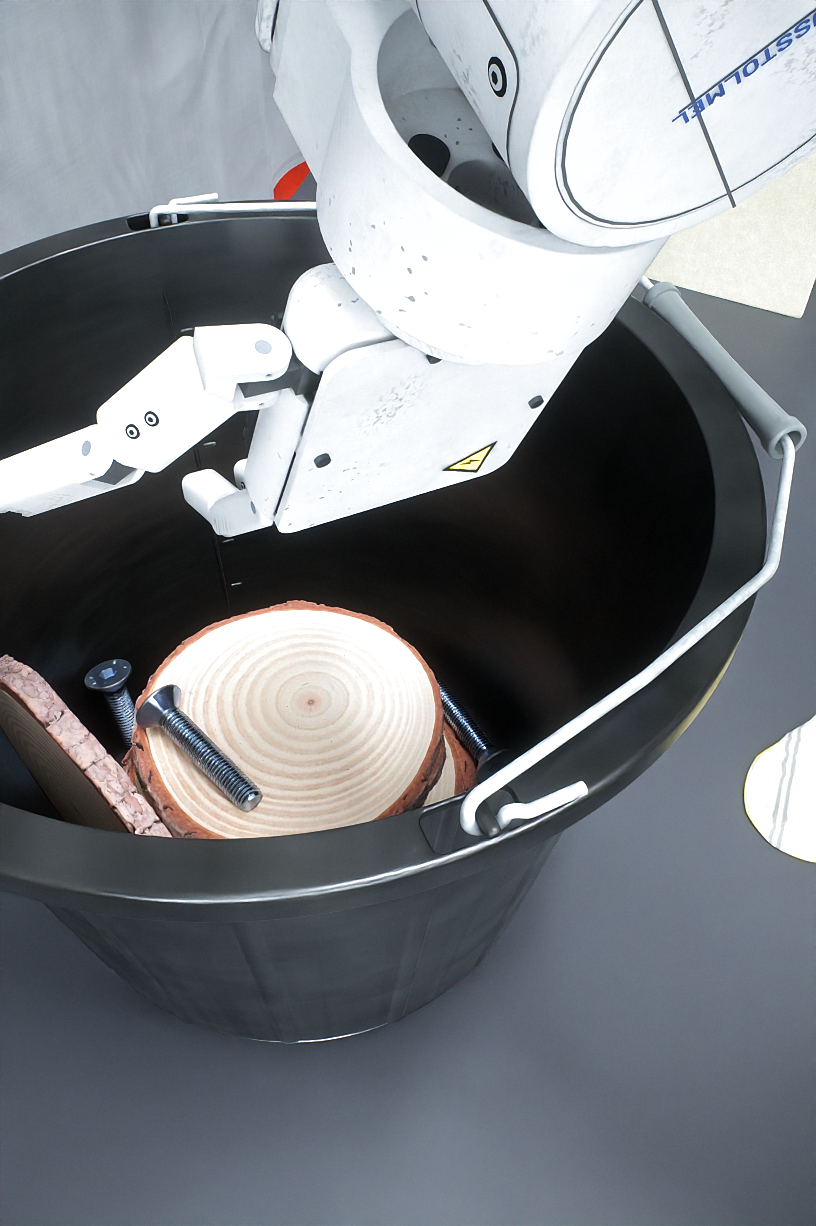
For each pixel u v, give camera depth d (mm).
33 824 253
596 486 438
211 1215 432
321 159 216
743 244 859
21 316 427
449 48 160
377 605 587
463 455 300
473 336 207
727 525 327
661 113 154
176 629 570
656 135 159
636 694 283
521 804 253
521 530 496
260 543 560
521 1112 461
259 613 511
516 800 261
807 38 153
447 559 544
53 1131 452
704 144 167
